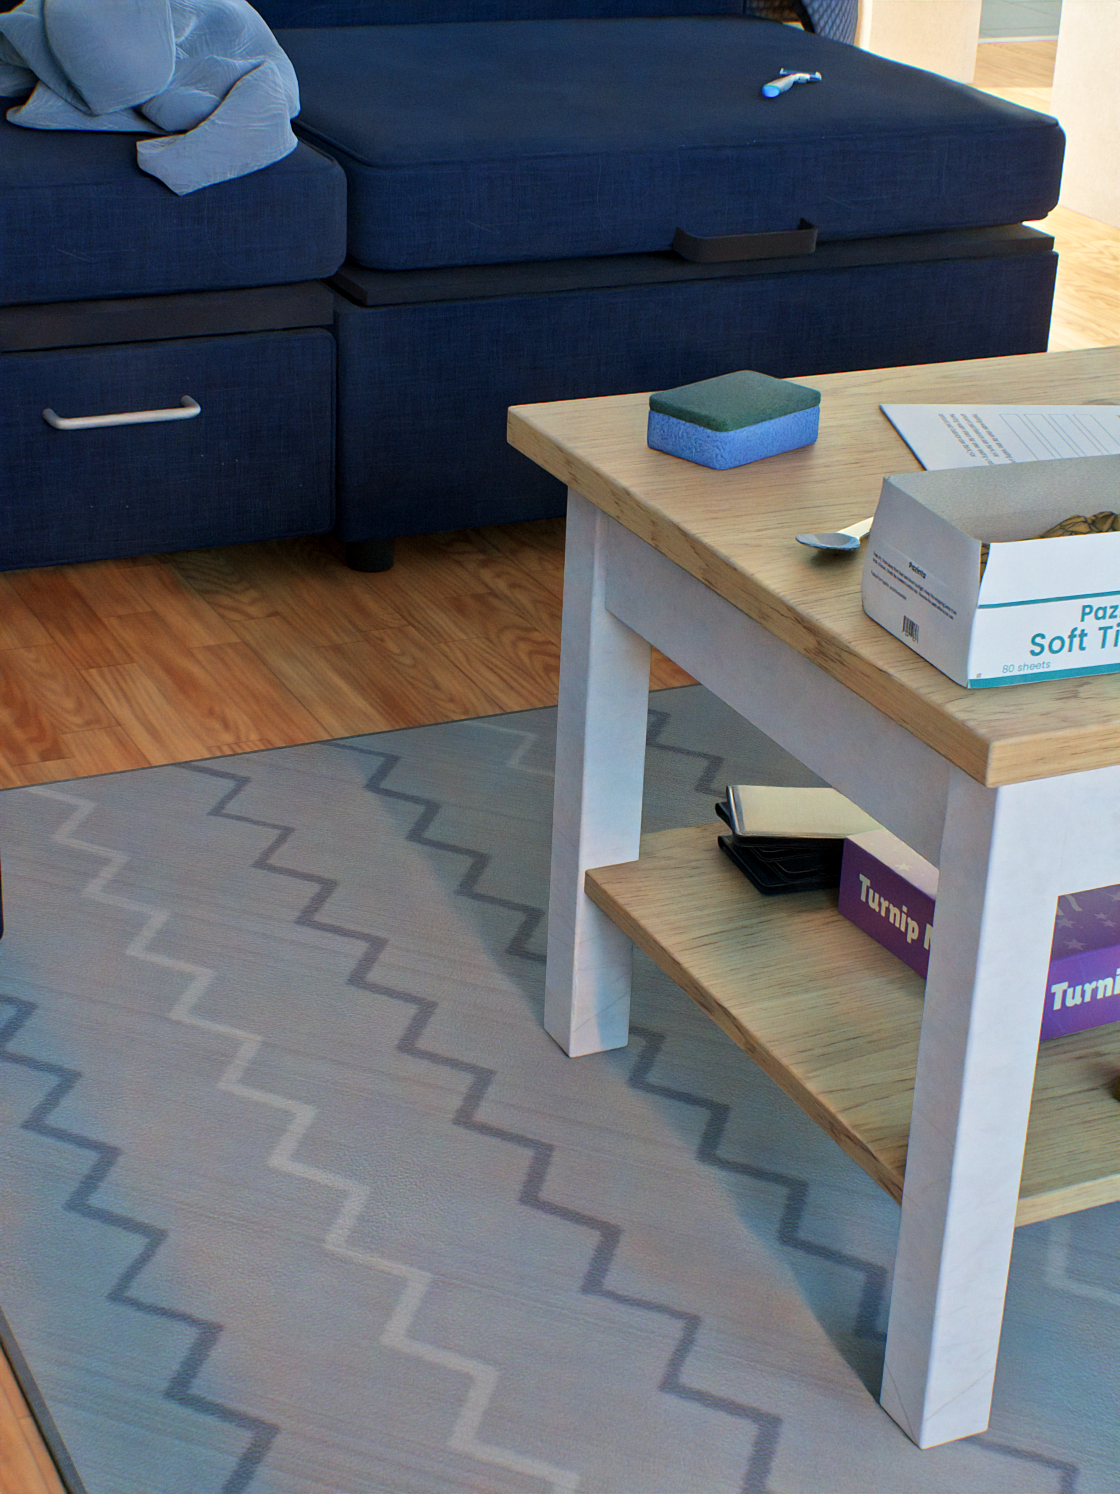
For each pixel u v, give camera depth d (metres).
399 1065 1.821
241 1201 1.666
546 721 2.355
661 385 2.691
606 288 2.636
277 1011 1.879
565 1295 1.592
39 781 2.212
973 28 5.219
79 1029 1.845
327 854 2.103
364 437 2.570
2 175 2.342
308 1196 1.674
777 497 1.562
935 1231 1.427
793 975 1.661
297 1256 1.616
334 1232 1.640
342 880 2.064
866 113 2.721
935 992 1.392
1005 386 1.789
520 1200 1.680
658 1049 1.855
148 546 2.519
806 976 1.660
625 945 1.819
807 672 1.481
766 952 1.686
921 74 2.933
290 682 2.422
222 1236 1.632
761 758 2.303
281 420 2.528
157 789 2.196
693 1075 1.826
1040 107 5.068
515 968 1.950
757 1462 1.462
